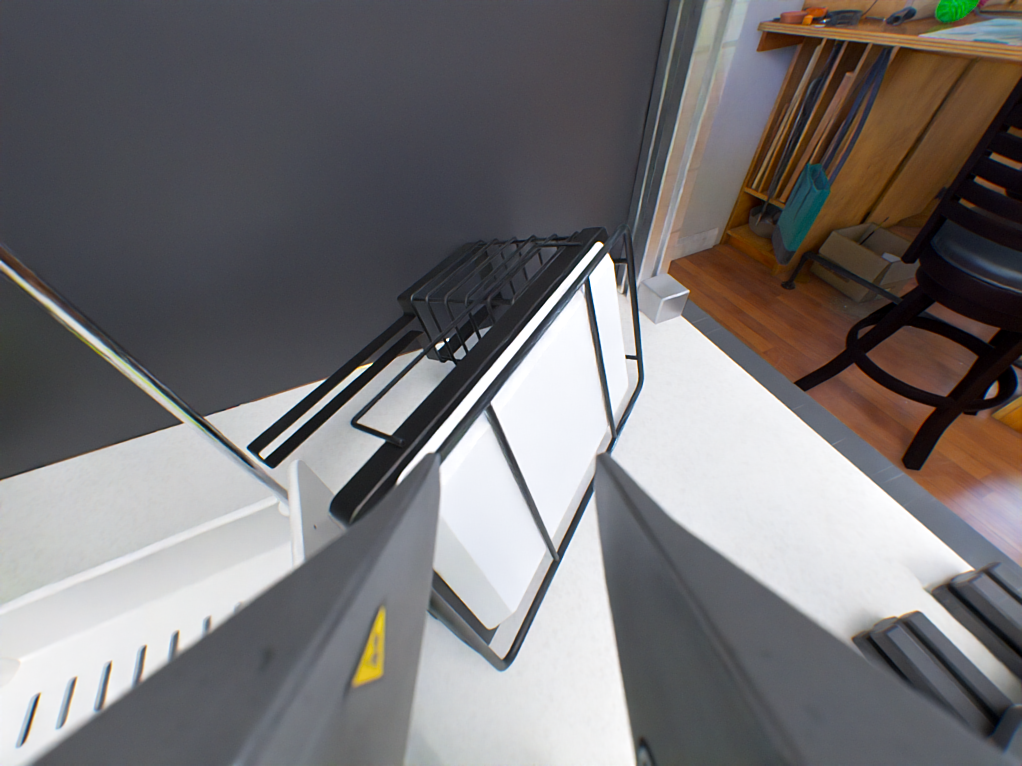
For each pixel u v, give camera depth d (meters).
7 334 0.276
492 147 0.309
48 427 0.335
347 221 0.308
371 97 0.258
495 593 0.205
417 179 0.305
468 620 0.208
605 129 0.333
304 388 0.402
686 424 0.338
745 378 0.368
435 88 0.268
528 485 0.216
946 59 1.300
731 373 0.373
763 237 1.896
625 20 0.282
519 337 0.203
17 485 0.347
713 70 0.293
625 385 0.333
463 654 0.239
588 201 0.377
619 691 0.222
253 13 0.214
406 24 0.240
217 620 0.231
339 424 0.367
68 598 0.207
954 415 1.051
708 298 1.752
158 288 0.291
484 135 0.301
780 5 1.311
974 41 0.922
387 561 0.058
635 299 0.305
